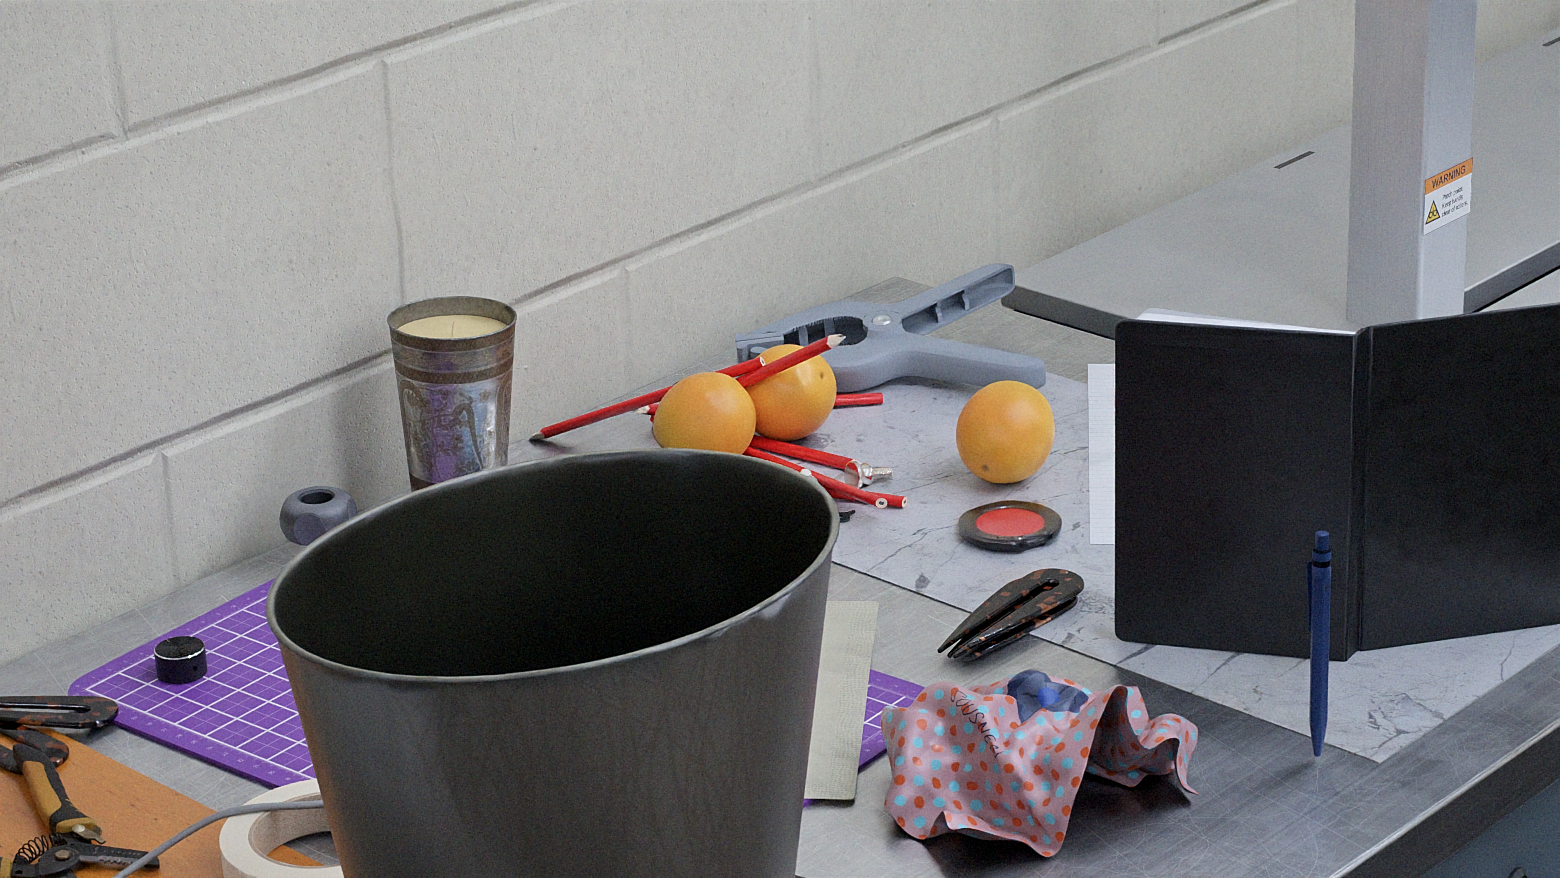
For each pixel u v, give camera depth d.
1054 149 2.823
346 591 1.610
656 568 1.688
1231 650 2.106
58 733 2.065
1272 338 2.020
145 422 2.204
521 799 1.498
